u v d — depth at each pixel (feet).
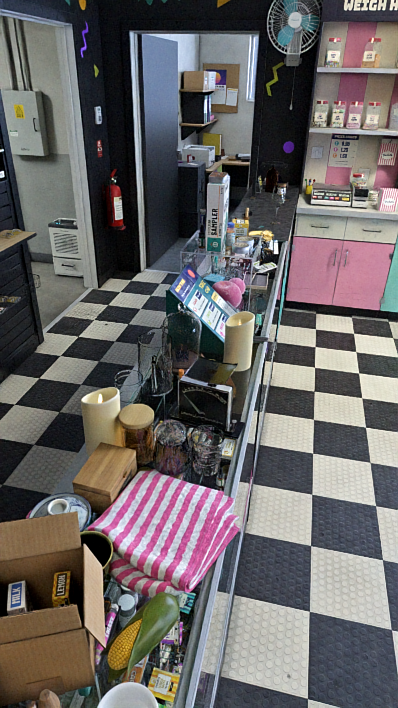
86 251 13.945
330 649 5.486
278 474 7.888
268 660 5.371
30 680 2.196
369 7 10.300
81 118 12.118
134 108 13.328
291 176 13.264
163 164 15.971
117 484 3.207
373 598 6.035
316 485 7.690
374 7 10.282
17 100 13.528
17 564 2.400
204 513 3.145
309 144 12.714
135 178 14.230
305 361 11.044
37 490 7.491
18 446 8.363
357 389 10.087
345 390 10.046
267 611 5.863
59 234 14.632
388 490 7.625
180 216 18.849
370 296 12.618
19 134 14.012
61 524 2.391
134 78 13.044
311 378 10.424
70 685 2.292
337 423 9.081
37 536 2.374
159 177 15.777
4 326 9.908
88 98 12.360
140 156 14.183
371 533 6.897
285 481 7.754
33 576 2.472
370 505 7.350
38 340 11.429
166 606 2.513
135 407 3.620
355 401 9.711
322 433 8.818
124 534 2.965
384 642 5.566
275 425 8.995
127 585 2.733
